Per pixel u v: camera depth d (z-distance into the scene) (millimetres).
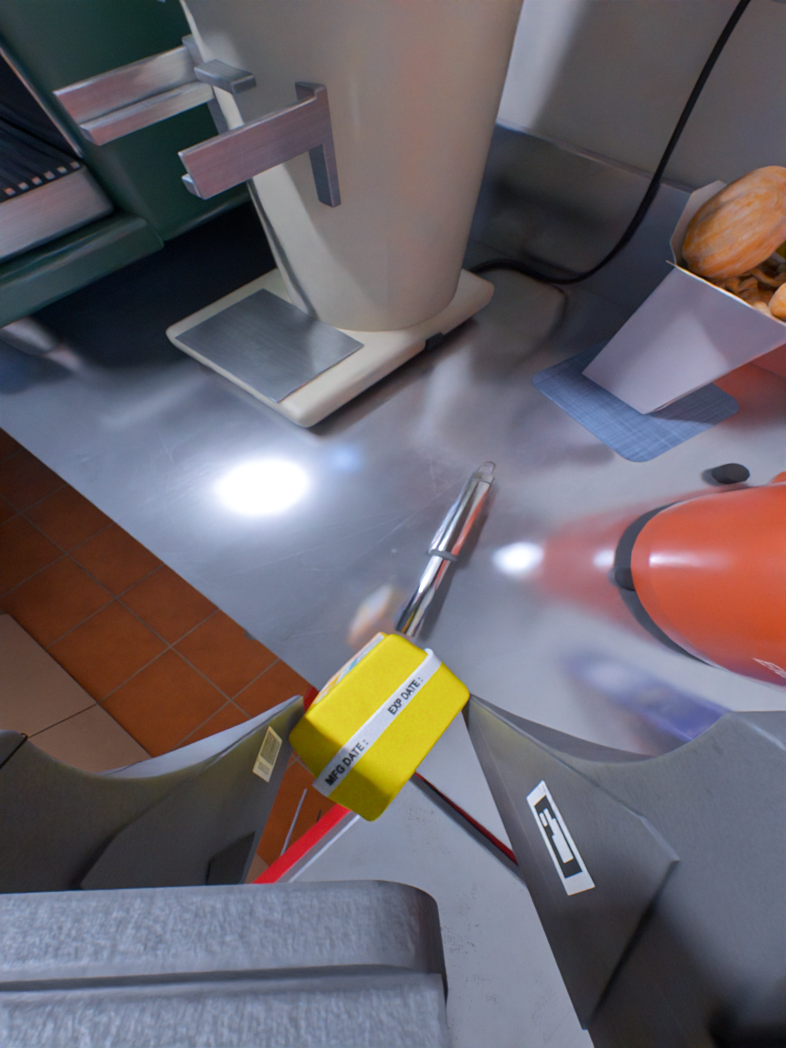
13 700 840
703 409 294
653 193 254
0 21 166
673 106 221
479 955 213
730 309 191
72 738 847
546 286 345
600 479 273
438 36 125
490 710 90
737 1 180
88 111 144
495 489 270
